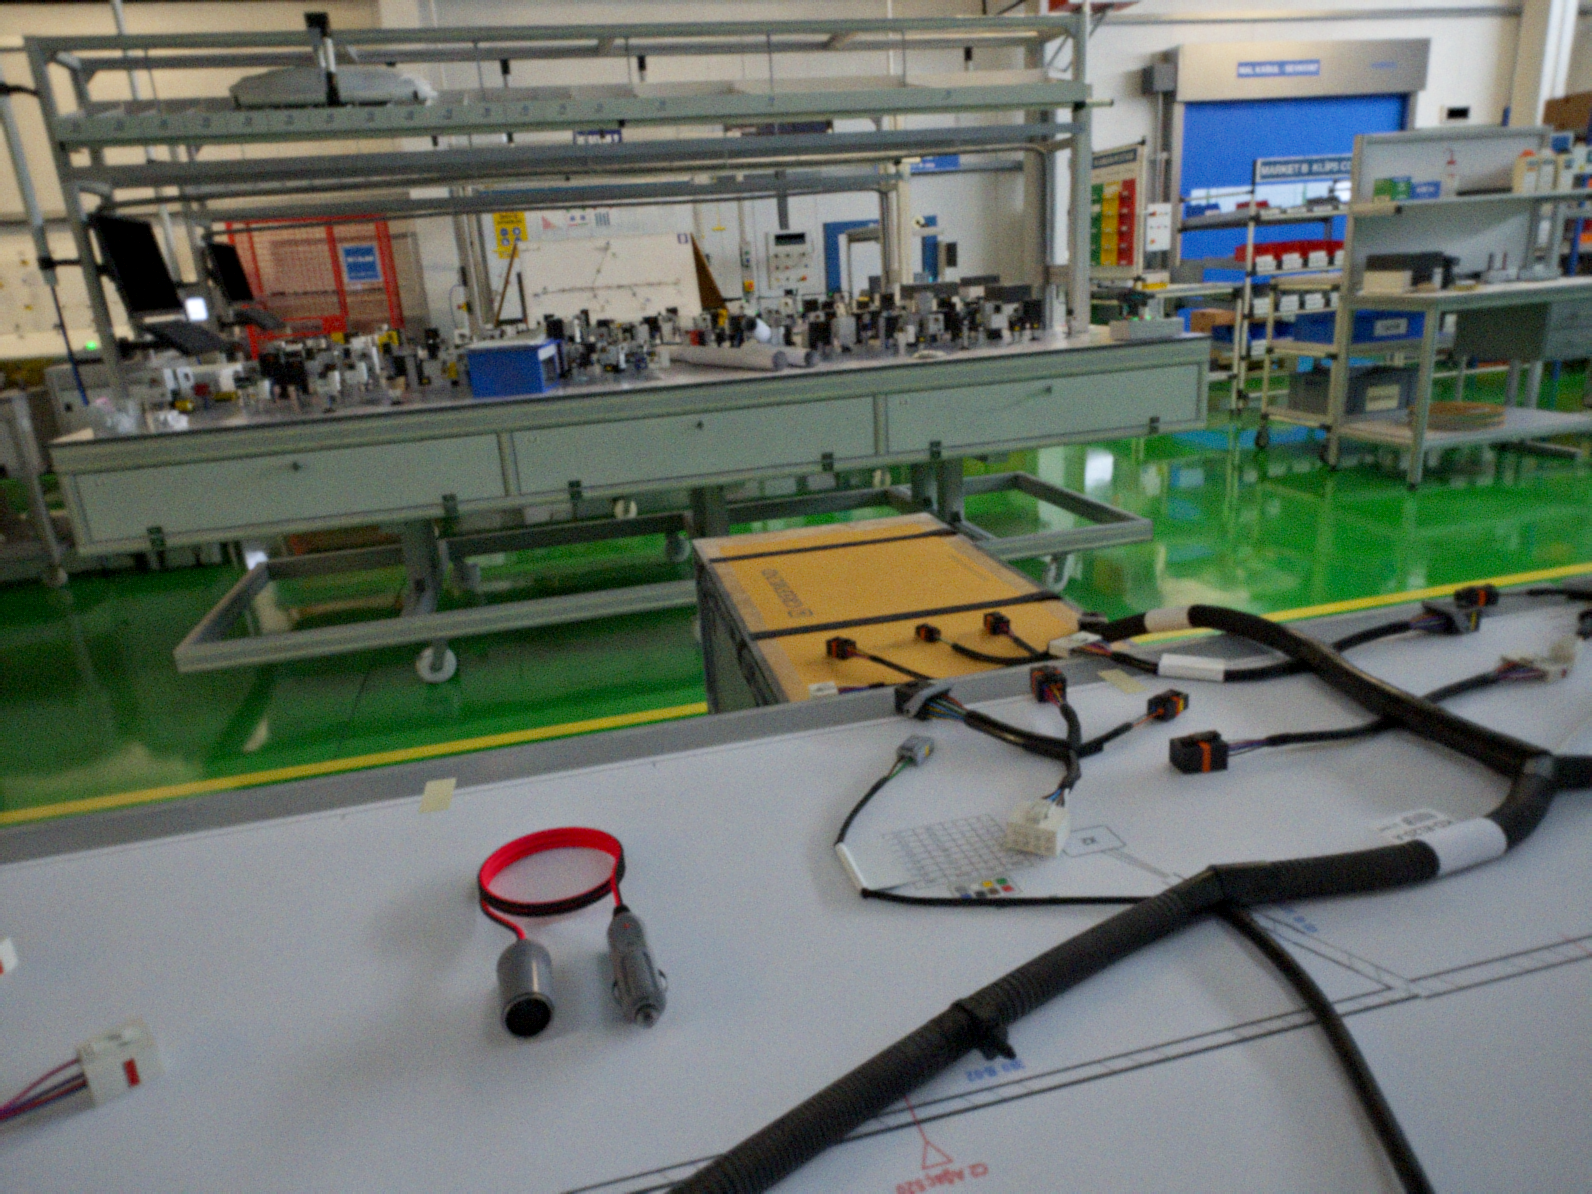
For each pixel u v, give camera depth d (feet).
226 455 9.860
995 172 35.431
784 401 10.983
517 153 11.260
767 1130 1.246
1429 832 1.798
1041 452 21.359
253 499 10.026
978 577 4.545
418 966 1.688
